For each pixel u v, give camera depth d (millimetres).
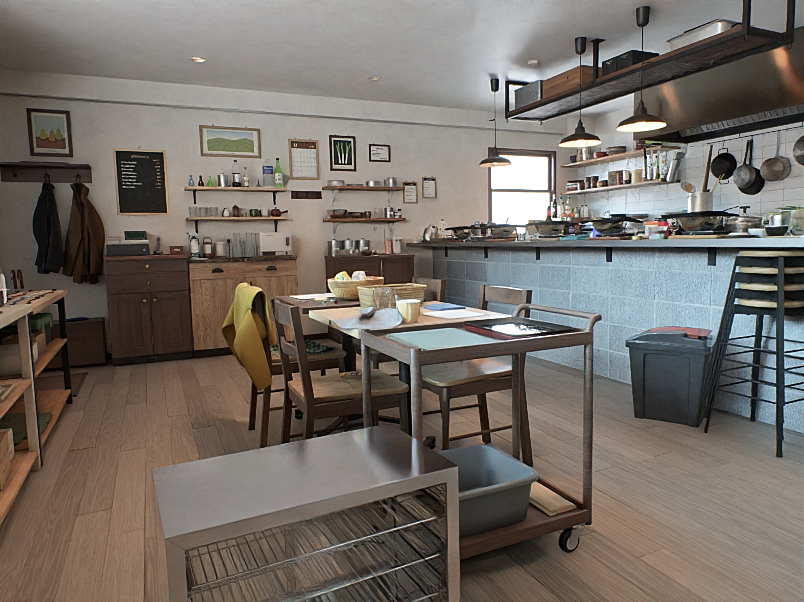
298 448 1408
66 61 4410
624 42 4275
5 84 4558
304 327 5889
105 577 1748
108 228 5055
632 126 3854
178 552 1003
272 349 2977
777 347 2577
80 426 3233
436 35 4036
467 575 1715
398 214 6044
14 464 2424
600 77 4176
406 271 5868
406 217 6280
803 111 4627
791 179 4863
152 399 3766
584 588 1638
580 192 6879
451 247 6038
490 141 6659
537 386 3865
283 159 5659
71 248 4811
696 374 2930
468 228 5384
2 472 2199
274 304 2304
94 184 4982
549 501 1878
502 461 1948
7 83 4563
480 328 1858
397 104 5999
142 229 5172
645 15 3611
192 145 5293
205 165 5355
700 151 5638
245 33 3912
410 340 1734
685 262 3416
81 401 3758
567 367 4405
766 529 1939
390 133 6120
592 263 4133
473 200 6626
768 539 1876
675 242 3088
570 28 3961
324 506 1129
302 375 2030
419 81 5198
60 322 3646
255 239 5560
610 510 2100
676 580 1666
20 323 2520
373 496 1180
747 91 4401
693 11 3710
